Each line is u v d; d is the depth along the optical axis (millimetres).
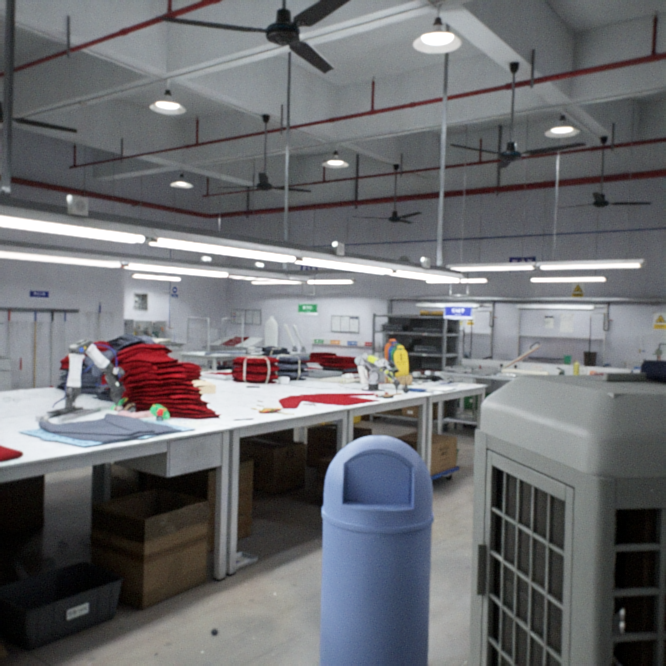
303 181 14082
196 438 3780
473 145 11823
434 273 6037
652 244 10691
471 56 8525
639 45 7377
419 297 13028
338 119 8216
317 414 4650
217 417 4303
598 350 11175
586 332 11286
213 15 6837
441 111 8775
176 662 3061
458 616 3603
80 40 6487
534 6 6792
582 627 1227
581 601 1230
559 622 1353
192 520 3838
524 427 1440
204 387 5549
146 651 3153
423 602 2747
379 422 10078
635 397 1260
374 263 5280
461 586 4003
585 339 11296
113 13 6719
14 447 3252
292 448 6033
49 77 8574
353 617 2676
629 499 1195
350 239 14112
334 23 5947
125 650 3159
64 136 10097
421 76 8947
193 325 15456
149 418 4214
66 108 8680
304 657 3130
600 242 11150
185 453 3720
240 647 3207
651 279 10701
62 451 3185
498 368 9311
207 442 3848
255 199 14888
